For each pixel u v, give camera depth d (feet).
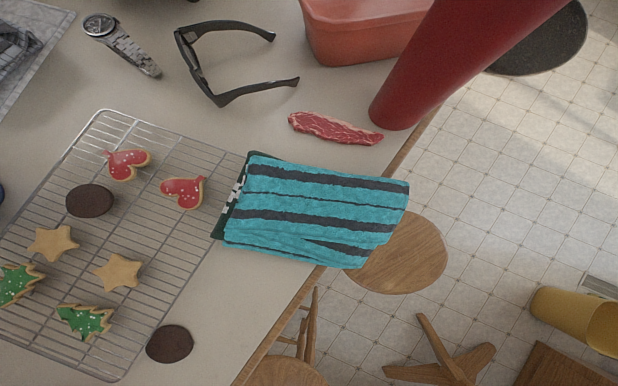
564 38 4.199
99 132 0.855
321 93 0.875
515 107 4.046
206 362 0.753
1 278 0.712
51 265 0.792
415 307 3.614
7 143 0.849
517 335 3.560
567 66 4.148
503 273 3.680
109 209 0.749
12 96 0.858
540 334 3.562
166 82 0.881
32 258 0.743
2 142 0.850
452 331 3.568
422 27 0.469
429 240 1.724
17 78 0.868
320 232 0.703
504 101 4.060
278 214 0.710
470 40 0.413
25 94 0.874
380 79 0.882
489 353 3.316
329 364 3.507
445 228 3.773
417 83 0.566
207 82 0.831
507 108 4.043
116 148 0.791
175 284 0.784
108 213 0.755
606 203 3.826
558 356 3.180
